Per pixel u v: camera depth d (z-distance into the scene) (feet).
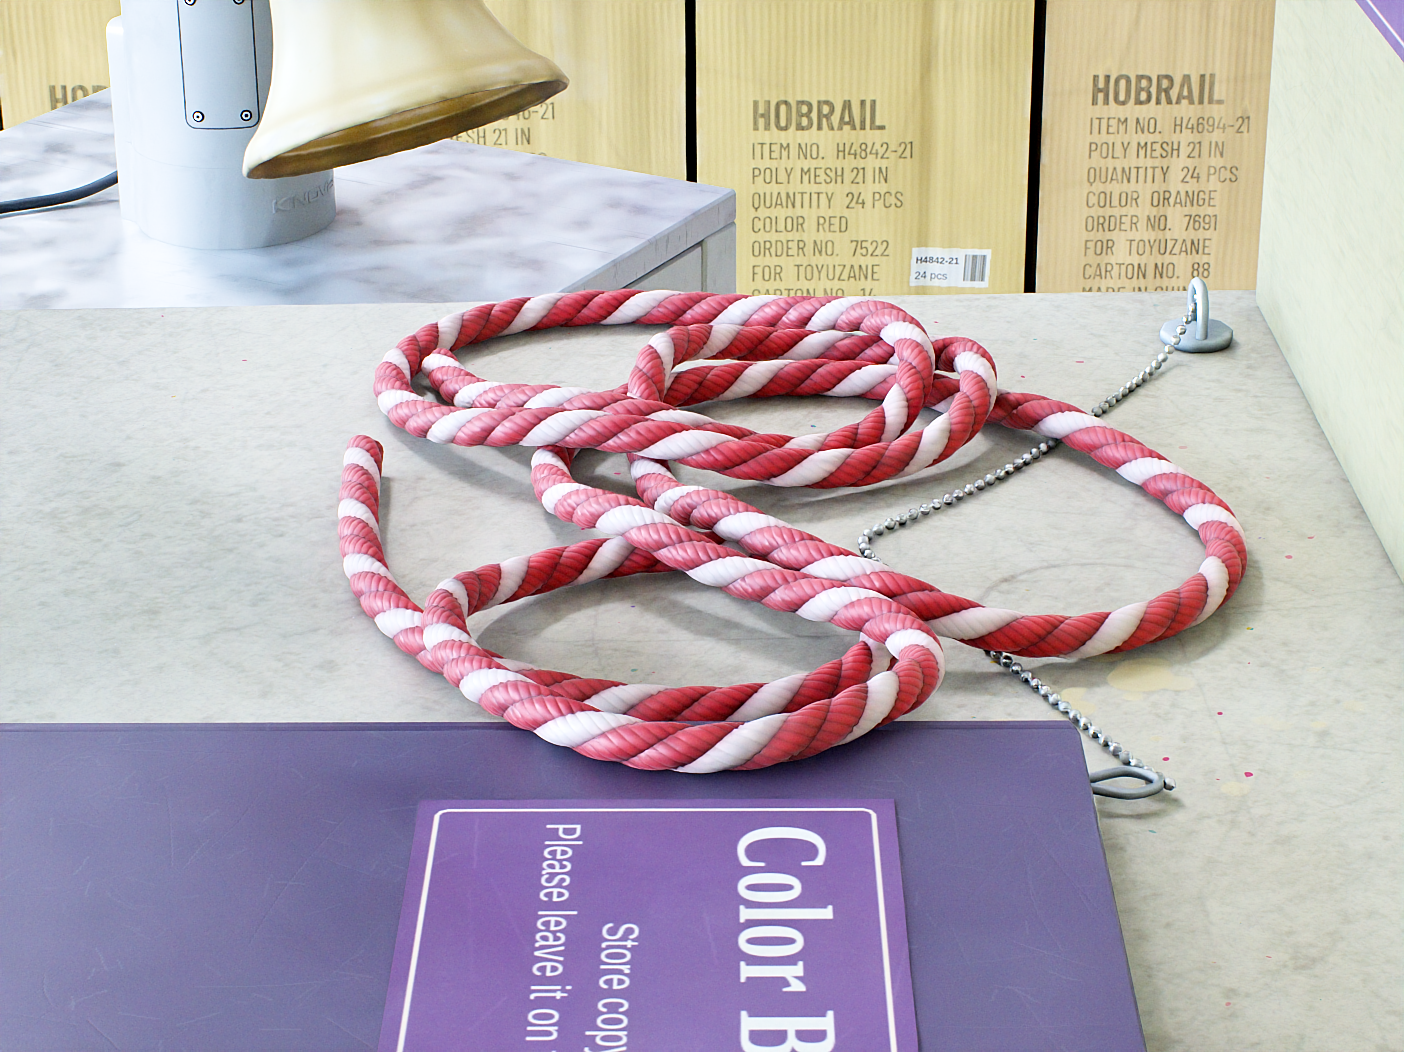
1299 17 3.088
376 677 2.591
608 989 2.053
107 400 3.119
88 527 2.854
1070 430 2.963
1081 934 2.110
